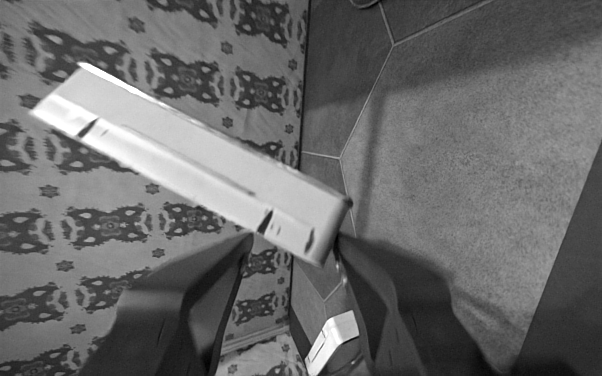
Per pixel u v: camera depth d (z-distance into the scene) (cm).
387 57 37.5
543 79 20.4
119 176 54.2
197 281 7.1
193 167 11.8
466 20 26.2
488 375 5.3
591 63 17.9
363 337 9.4
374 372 8.5
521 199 22.1
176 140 12.3
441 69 29.1
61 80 45.9
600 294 17.8
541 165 20.7
